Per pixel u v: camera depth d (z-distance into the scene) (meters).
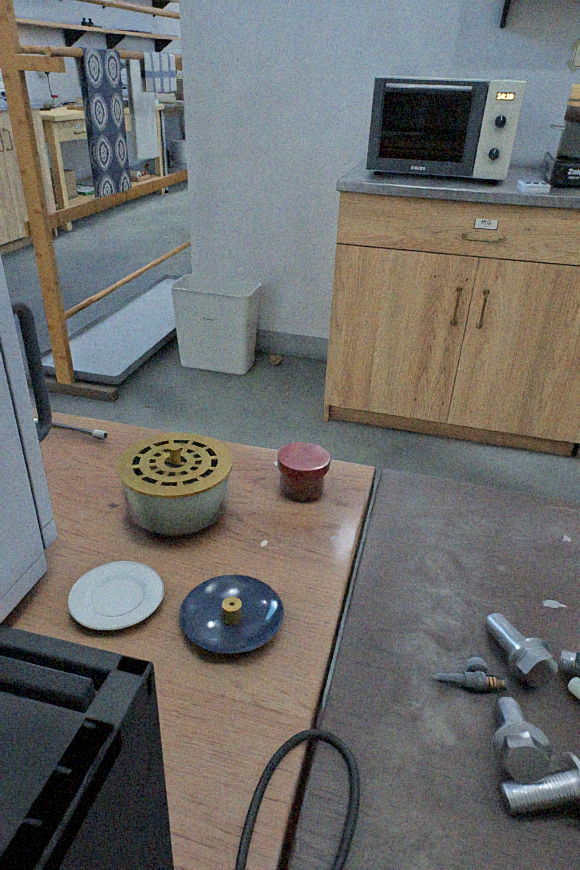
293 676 0.420
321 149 2.415
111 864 0.192
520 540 0.552
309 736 0.380
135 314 3.114
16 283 3.636
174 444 0.536
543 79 2.132
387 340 2.114
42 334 2.992
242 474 0.625
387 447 2.211
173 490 0.503
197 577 0.497
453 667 0.432
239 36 2.302
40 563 0.470
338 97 2.314
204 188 2.606
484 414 2.155
